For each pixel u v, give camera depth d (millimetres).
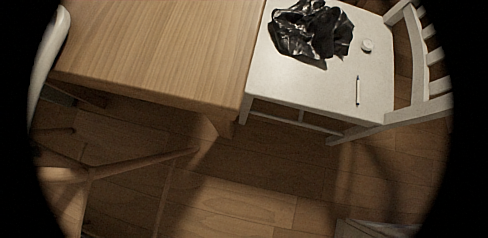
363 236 622
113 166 384
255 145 913
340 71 516
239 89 183
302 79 508
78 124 606
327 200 854
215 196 853
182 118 941
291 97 494
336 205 848
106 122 610
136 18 203
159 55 191
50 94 744
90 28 200
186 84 183
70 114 937
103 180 858
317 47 506
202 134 923
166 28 199
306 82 506
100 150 894
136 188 854
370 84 508
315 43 507
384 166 894
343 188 867
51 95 751
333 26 460
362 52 534
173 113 948
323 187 868
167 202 842
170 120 938
